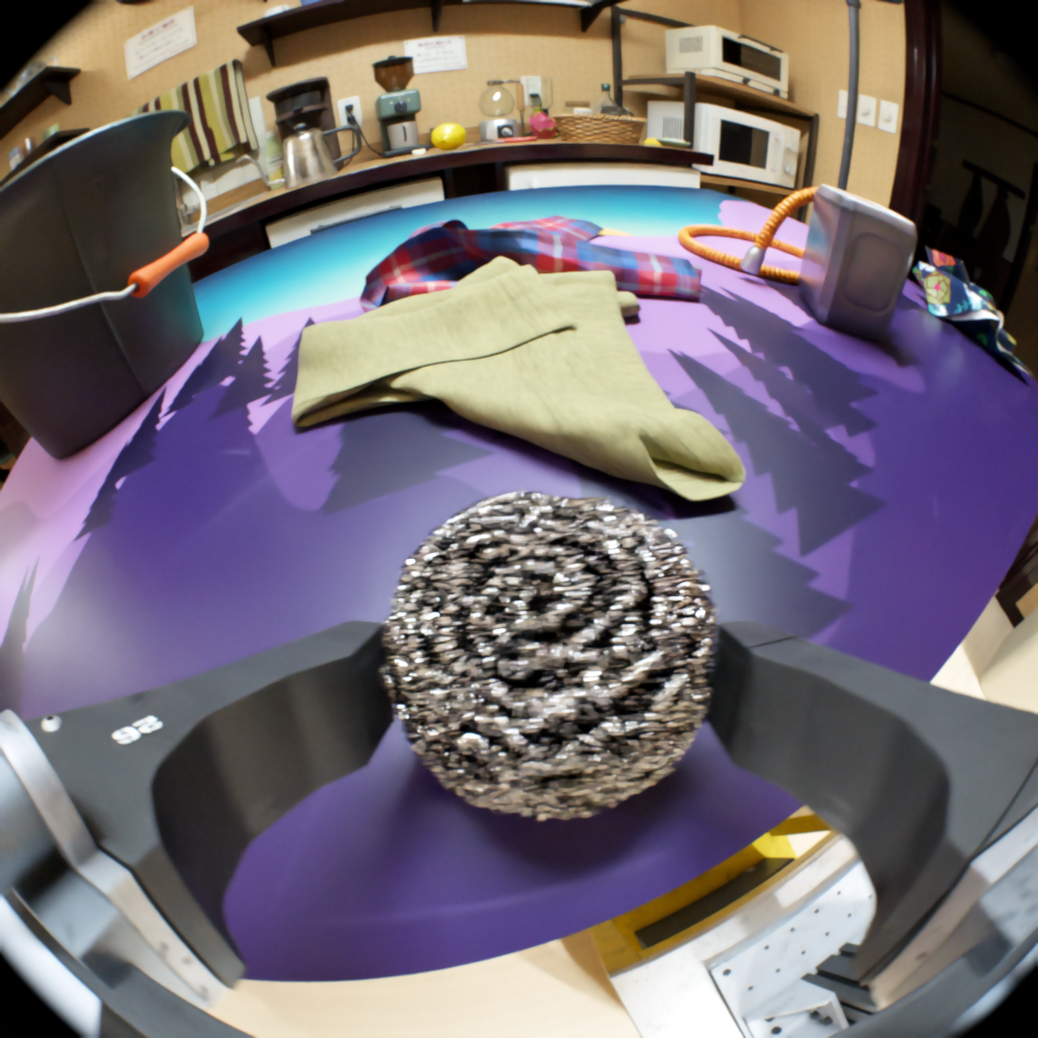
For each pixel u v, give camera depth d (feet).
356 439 0.678
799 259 1.329
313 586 0.506
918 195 2.296
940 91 1.167
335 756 0.236
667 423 0.572
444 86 2.951
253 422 0.745
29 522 0.647
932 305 1.138
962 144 4.307
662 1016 0.640
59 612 0.478
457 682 0.239
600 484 0.585
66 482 0.725
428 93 2.971
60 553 0.568
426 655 0.252
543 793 0.227
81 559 0.555
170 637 0.459
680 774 0.353
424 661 0.247
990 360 0.940
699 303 0.959
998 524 0.486
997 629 2.574
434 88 2.941
